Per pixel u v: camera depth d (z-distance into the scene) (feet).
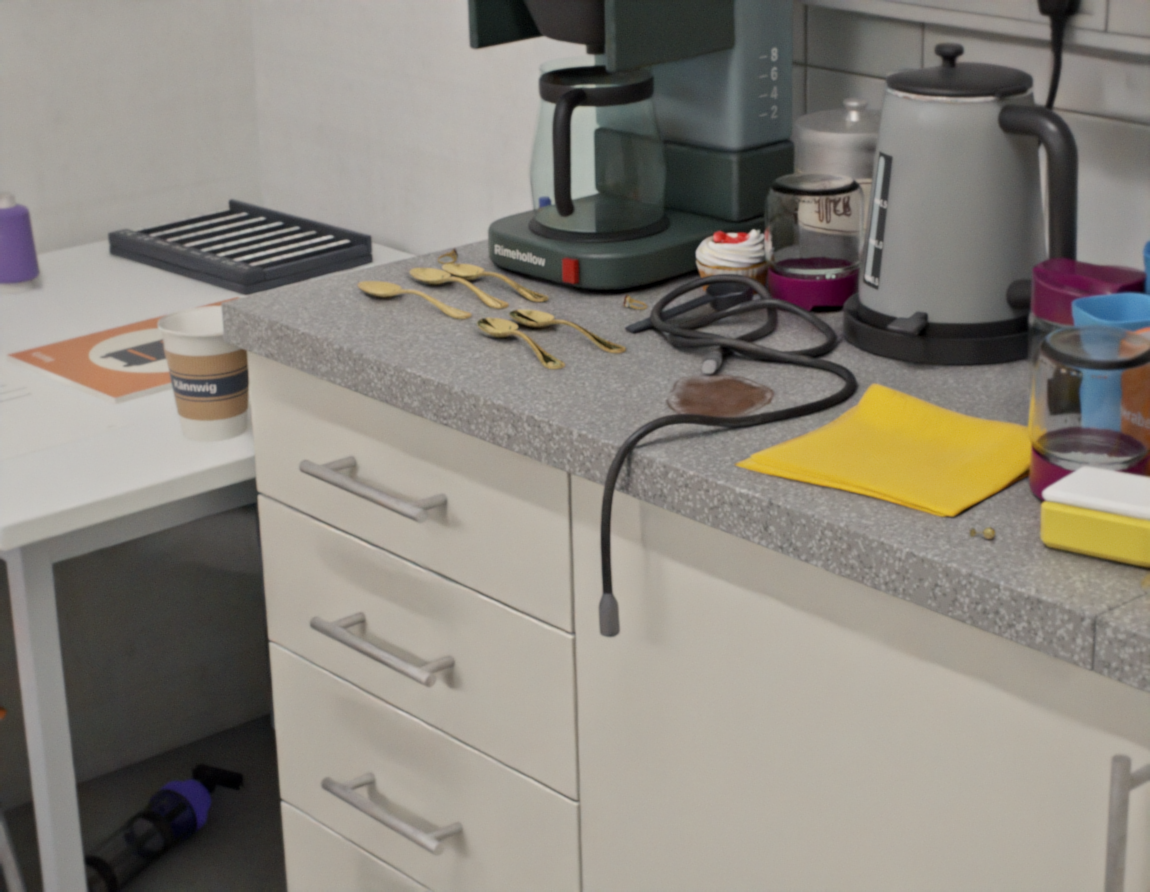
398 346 6.571
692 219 7.290
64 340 8.420
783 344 6.504
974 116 6.157
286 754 7.513
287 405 7.007
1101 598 4.835
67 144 9.700
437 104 9.277
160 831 9.732
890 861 5.487
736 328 6.654
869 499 5.388
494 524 6.356
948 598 5.050
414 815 7.019
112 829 10.095
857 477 5.471
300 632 7.265
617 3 6.660
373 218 9.794
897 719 5.355
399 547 6.734
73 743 10.425
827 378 6.216
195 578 10.643
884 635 5.321
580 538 6.084
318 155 9.988
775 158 7.277
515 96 8.900
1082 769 4.967
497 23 7.147
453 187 9.328
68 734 7.245
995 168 6.197
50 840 7.311
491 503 6.344
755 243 6.920
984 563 5.021
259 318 6.883
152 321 8.616
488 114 9.050
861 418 5.842
